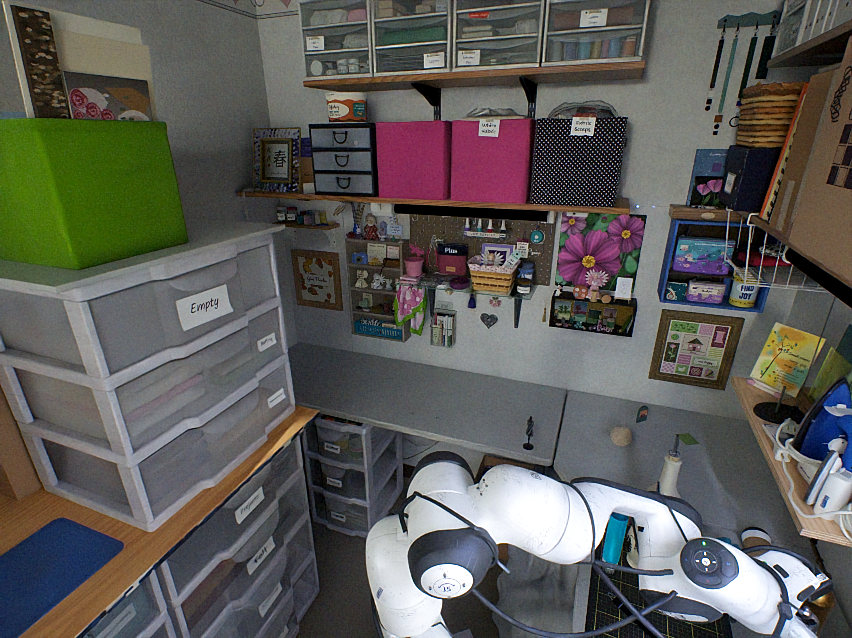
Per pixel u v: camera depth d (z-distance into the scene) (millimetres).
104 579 950
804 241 773
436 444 2392
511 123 1443
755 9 1349
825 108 827
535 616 1594
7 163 821
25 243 889
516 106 1678
